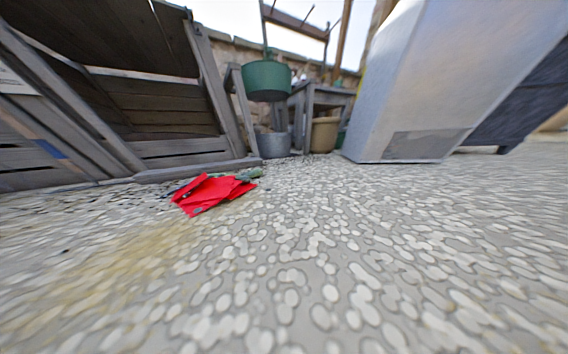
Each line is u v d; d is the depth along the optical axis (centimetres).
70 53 71.3
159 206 39.7
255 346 12.5
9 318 15.5
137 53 74.0
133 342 13.2
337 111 220.0
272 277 18.5
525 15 36.2
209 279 18.6
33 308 16.3
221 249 23.4
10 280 19.9
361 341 12.5
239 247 23.7
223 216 33.0
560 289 15.7
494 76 45.0
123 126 96.1
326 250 22.3
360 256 21.0
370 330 13.2
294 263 20.3
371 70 65.6
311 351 12.1
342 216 31.0
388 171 62.4
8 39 37.6
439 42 41.5
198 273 19.5
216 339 13.1
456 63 44.1
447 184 45.1
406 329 13.2
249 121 77.3
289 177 60.9
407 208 33.0
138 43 66.5
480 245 21.9
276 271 19.2
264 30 114.3
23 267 21.9
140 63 83.7
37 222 34.3
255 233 26.9
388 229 26.4
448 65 44.7
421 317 13.9
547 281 16.6
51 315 15.6
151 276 19.4
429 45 42.3
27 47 40.0
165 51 73.5
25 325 14.8
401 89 50.8
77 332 14.1
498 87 46.7
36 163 57.7
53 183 63.7
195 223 30.7
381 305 15.0
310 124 100.4
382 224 27.8
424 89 49.8
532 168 56.4
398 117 57.4
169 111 120.0
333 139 113.0
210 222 30.9
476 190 40.0
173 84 103.7
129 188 56.4
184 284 18.1
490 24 38.0
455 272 18.1
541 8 35.2
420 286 16.7
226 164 73.5
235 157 100.0
